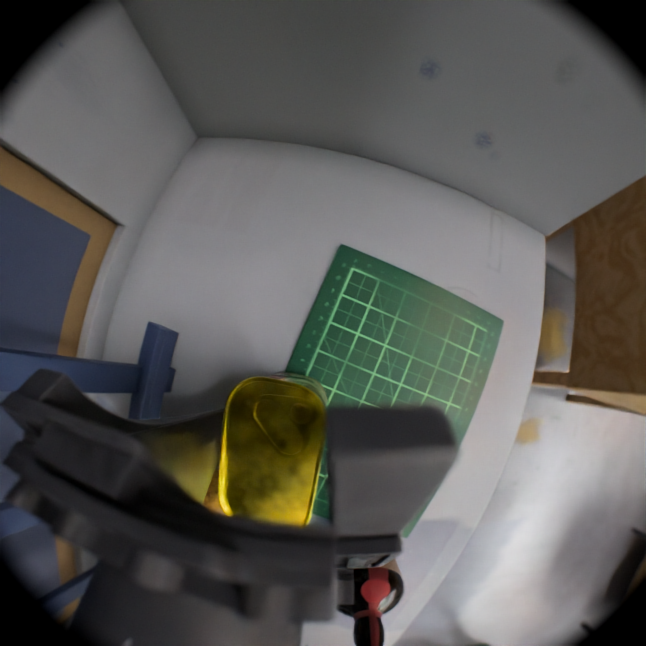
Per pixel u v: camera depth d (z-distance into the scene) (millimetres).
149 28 94
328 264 234
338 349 223
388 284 229
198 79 158
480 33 76
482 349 222
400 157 229
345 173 246
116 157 157
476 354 222
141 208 223
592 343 526
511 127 135
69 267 162
